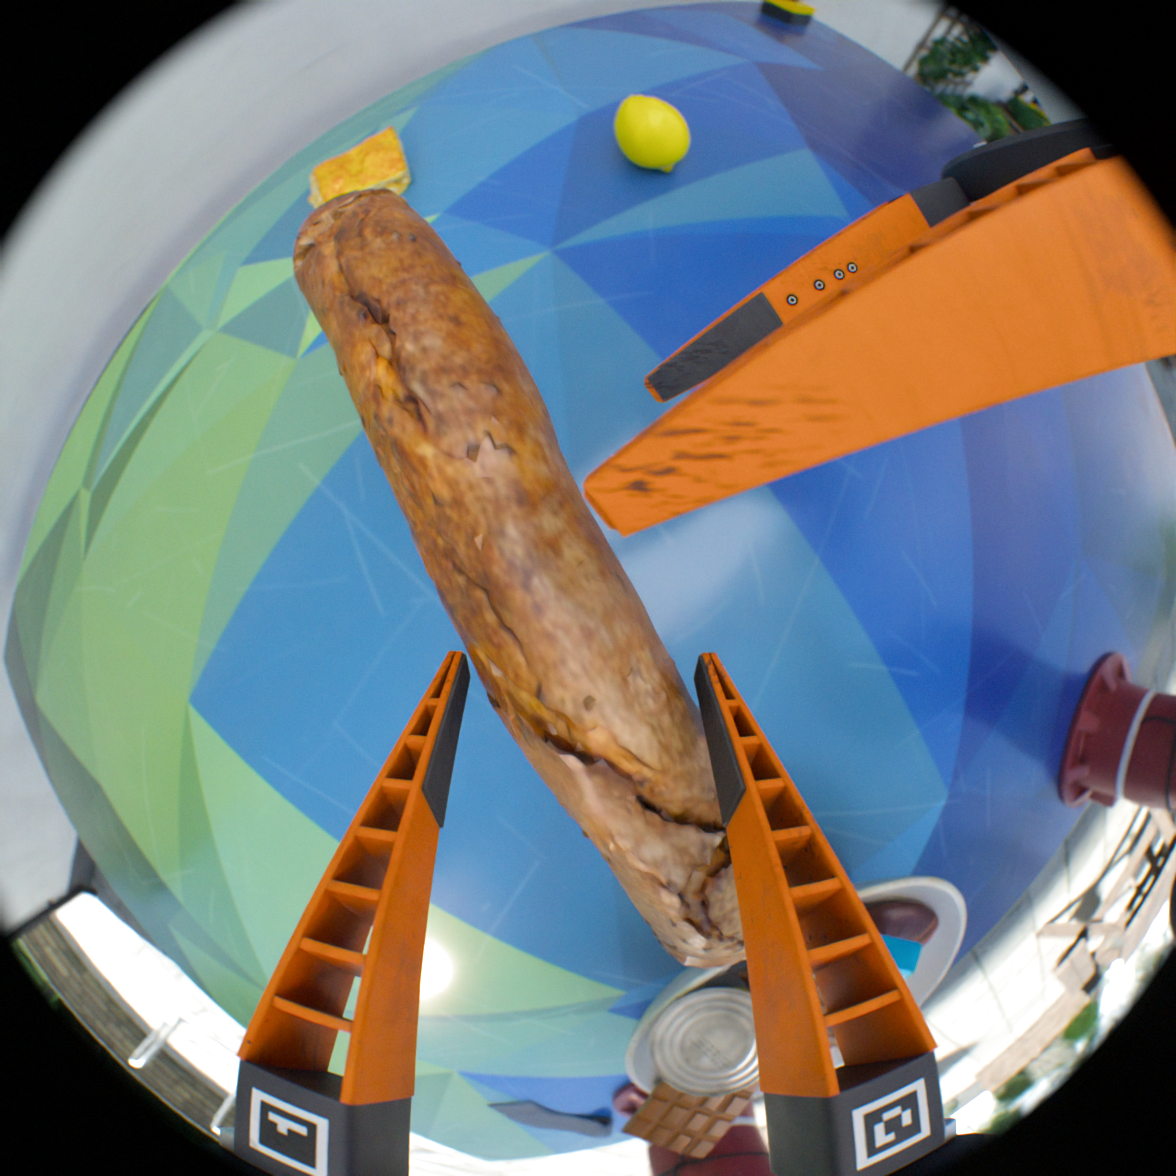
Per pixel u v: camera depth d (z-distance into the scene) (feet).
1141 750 0.681
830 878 0.219
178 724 1.006
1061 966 2.942
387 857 0.251
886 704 1.019
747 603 1.006
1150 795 0.580
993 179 0.184
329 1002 0.171
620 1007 1.049
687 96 0.945
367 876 0.244
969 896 1.055
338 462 0.987
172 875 1.028
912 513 1.002
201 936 1.040
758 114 0.949
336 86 0.879
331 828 1.019
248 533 0.990
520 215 0.966
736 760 0.305
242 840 1.021
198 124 0.571
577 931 1.034
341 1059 1.068
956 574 1.009
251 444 0.981
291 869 1.024
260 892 1.028
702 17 0.908
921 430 0.995
